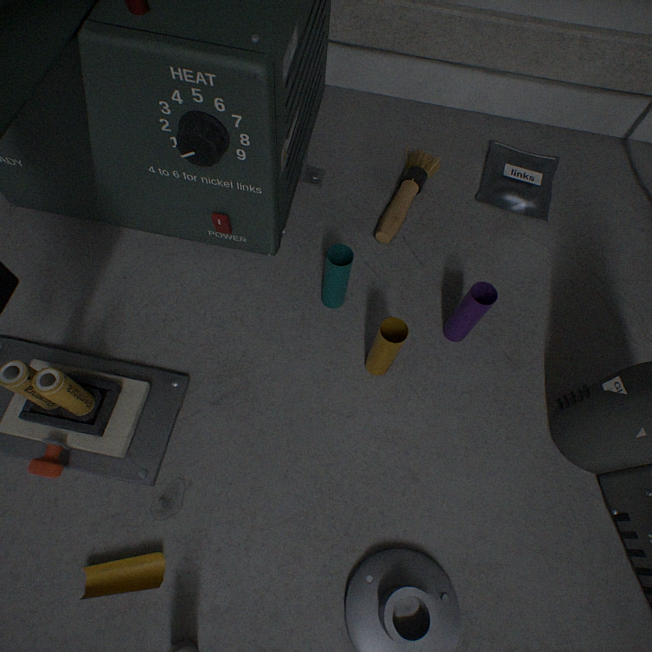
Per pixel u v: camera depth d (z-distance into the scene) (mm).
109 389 341
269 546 328
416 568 318
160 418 355
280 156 334
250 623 307
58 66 275
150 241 434
